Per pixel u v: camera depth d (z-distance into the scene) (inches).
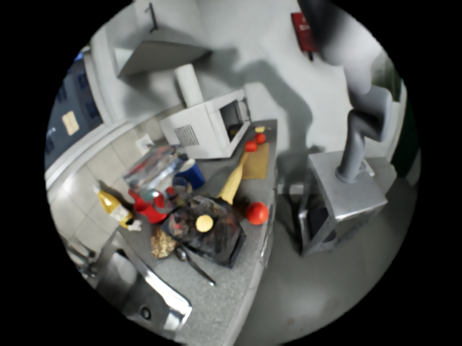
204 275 7.50
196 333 2.74
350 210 11.71
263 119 35.75
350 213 11.39
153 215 13.12
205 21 19.69
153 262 8.88
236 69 28.48
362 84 6.36
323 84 22.66
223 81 31.89
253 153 21.38
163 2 6.77
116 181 15.47
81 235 7.00
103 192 11.02
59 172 5.31
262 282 25.73
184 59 22.84
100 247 9.55
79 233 6.78
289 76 25.19
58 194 4.84
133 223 12.14
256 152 21.36
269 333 9.85
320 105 26.51
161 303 7.83
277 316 14.53
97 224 10.54
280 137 37.42
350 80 7.36
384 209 22.91
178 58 20.64
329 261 22.98
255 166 18.26
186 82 19.98
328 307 10.52
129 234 12.48
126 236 12.18
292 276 24.38
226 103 20.43
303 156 38.34
